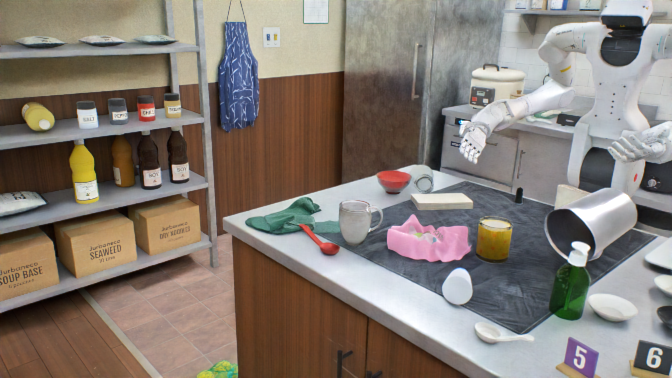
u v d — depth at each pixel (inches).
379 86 136.56
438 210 64.70
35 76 98.89
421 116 128.42
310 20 137.74
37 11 96.51
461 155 129.84
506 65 143.14
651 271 50.99
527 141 116.15
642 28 64.22
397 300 44.81
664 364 36.00
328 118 151.31
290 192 148.81
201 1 101.32
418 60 125.53
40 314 100.97
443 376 40.42
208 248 128.89
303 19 136.20
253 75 127.89
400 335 42.53
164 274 116.26
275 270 55.56
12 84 96.80
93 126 96.67
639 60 64.34
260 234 57.00
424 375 41.96
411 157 133.43
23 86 98.02
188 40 116.94
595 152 72.62
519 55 139.84
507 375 36.07
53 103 102.06
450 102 134.65
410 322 41.75
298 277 52.56
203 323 98.88
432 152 135.03
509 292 46.42
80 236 99.57
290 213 62.50
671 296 46.10
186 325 98.18
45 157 103.58
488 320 42.29
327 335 50.88
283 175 145.44
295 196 150.49
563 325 41.92
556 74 77.53
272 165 141.92
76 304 104.38
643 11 61.99
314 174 153.30
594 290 47.26
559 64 74.94
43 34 98.04
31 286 96.17
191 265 120.43
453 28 127.56
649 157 54.29
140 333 95.64
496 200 68.52
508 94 123.73
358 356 47.89
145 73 112.40
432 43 124.44
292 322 55.17
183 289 110.37
